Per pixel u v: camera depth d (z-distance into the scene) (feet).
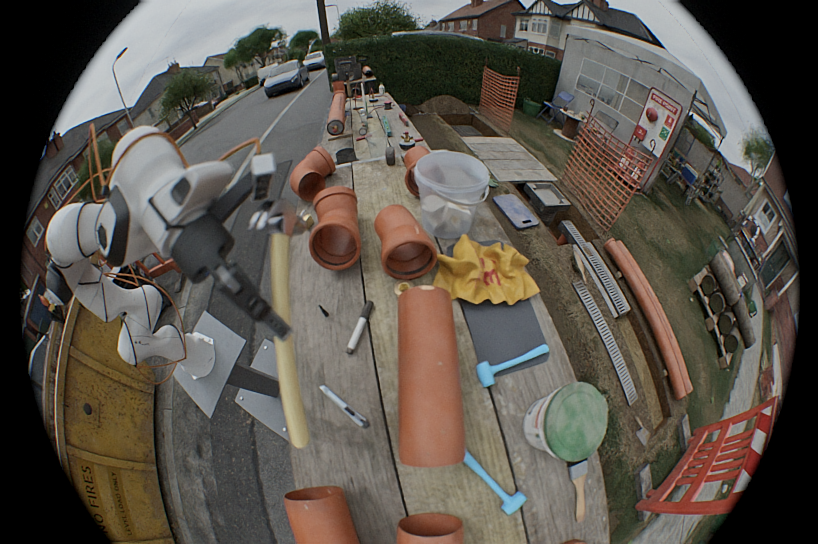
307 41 89.065
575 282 4.846
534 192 6.422
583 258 5.318
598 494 0.888
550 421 0.944
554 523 0.848
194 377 1.980
